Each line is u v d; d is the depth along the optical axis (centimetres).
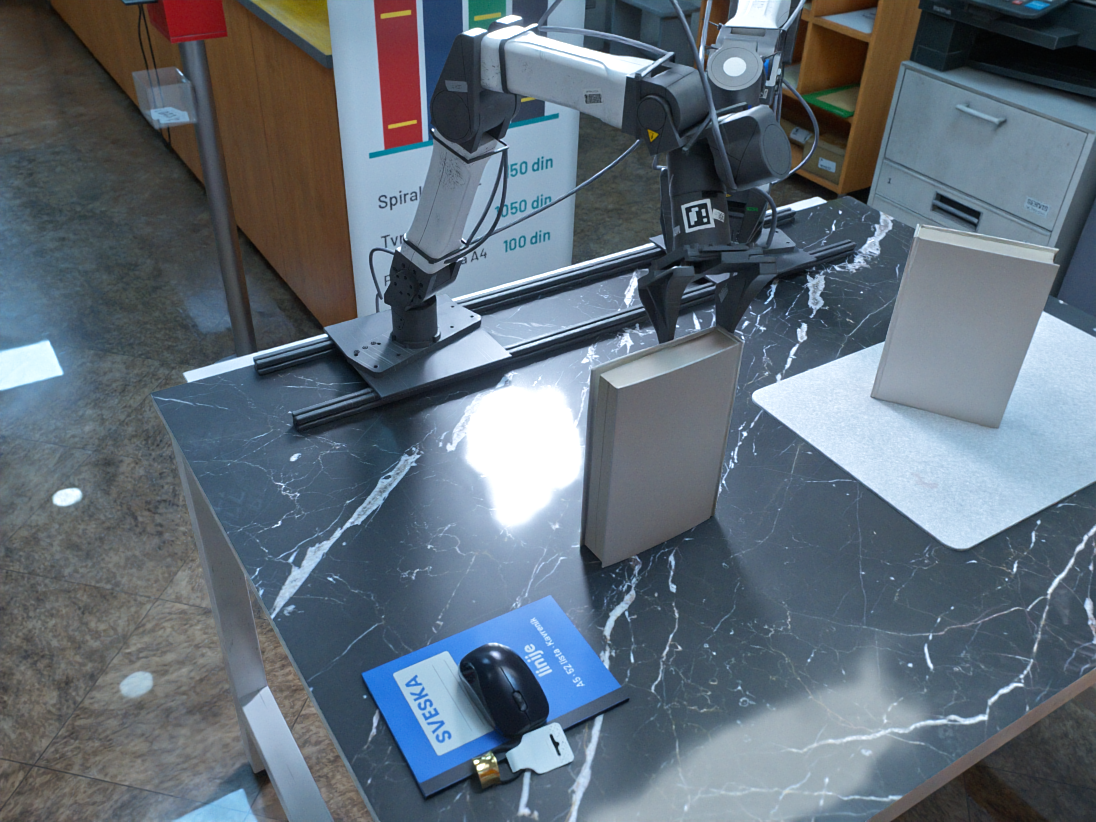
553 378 139.1
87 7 444.4
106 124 418.8
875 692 97.6
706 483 112.5
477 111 110.1
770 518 117.2
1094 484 124.2
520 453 125.5
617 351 145.2
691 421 104.6
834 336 150.3
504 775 89.0
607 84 100.2
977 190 274.1
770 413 133.5
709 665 99.5
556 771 89.4
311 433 127.5
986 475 124.3
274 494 117.9
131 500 234.0
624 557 110.8
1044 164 255.9
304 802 149.0
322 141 238.7
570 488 120.4
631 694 96.4
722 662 99.9
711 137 96.9
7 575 214.1
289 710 188.5
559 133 235.6
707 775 89.6
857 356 145.3
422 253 126.6
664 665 99.3
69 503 232.6
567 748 90.9
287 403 132.5
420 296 130.8
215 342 289.0
